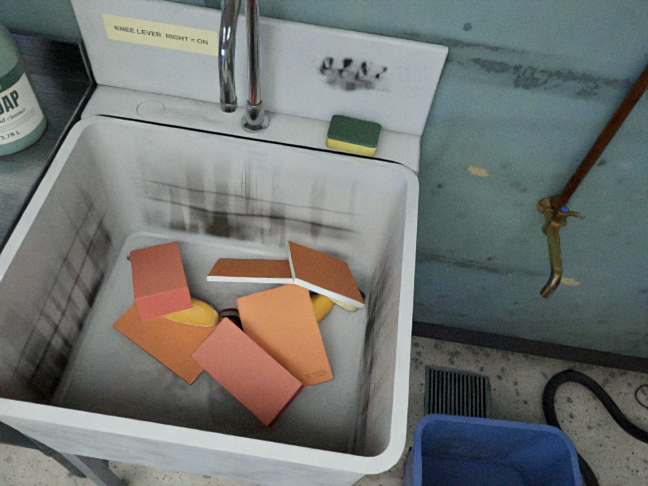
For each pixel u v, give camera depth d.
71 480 1.502
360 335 1.199
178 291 1.071
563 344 1.747
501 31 0.917
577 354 1.786
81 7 0.961
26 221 0.909
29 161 0.979
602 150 1.035
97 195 1.120
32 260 0.923
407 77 0.989
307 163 1.064
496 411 1.714
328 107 1.068
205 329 1.162
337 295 1.081
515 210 1.268
